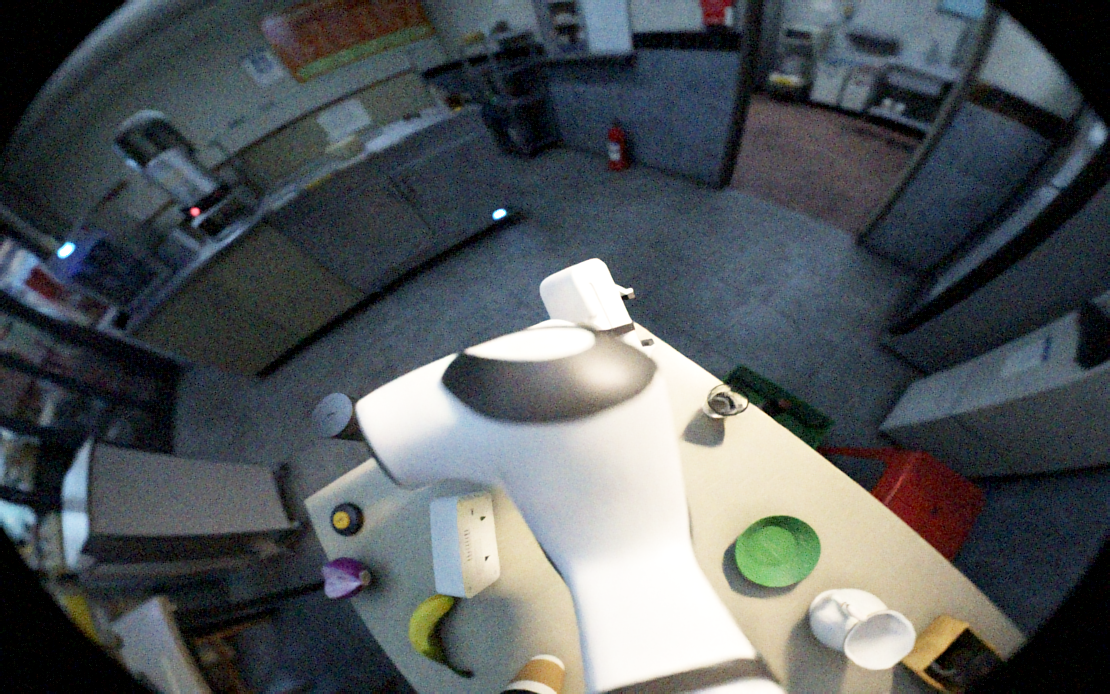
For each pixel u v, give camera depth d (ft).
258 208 3.637
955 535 1.130
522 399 0.324
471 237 6.376
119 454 1.830
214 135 5.696
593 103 6.096
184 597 2.155
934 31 3.179
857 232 4.457
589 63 5.068
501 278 5.406
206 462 2.873
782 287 4.155
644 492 0.362
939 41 3.363
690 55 3.630
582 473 0.324
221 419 4.970
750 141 6.904
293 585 2.899
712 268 4.609
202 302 3.516
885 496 1.488
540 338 0.468
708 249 4.855
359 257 4.705
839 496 0.933
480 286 5.399
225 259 3.378
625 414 0.324
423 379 0.530
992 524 1.248
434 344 4.842
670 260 4.870
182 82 3.868
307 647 2.299
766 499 1.004
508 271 5.476
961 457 1.865
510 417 0.320
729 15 2.535
